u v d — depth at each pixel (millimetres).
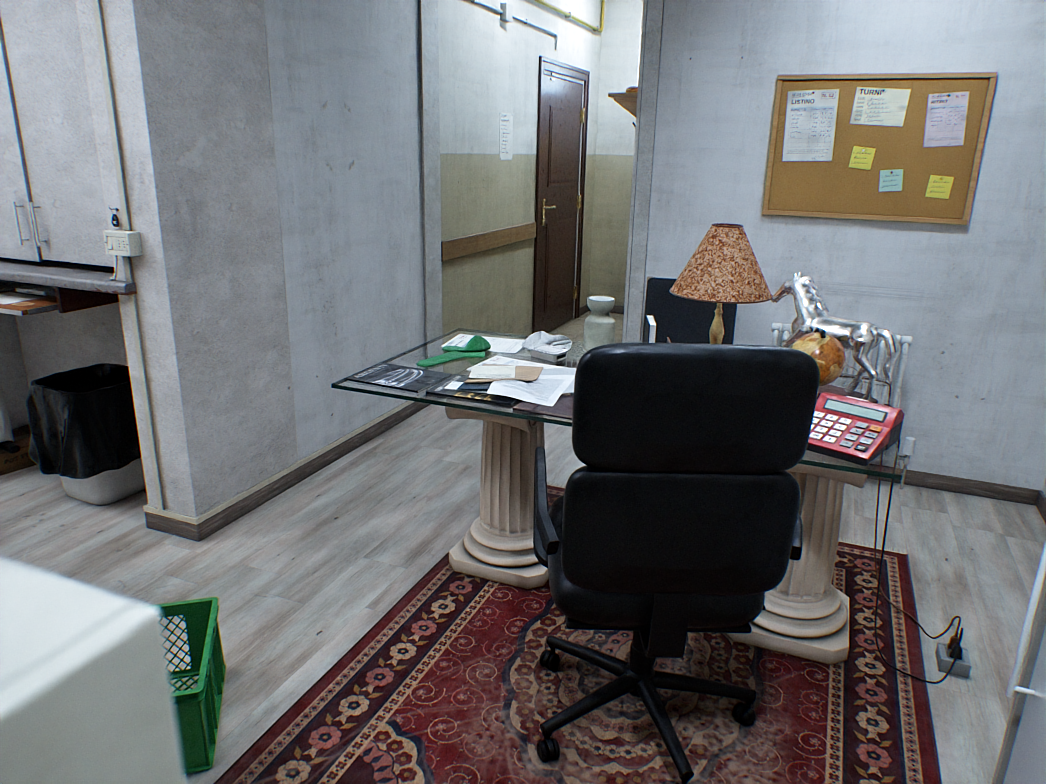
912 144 3193
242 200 2907
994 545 3036
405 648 2323
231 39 2749
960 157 3141
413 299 4203
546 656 2230
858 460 1851
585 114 6413
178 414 2787
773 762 1920
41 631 260
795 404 1431
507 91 4964
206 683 1850
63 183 2793
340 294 3570
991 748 1990
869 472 1833
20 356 3791
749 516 1528
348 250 3581
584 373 1416
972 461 3452
